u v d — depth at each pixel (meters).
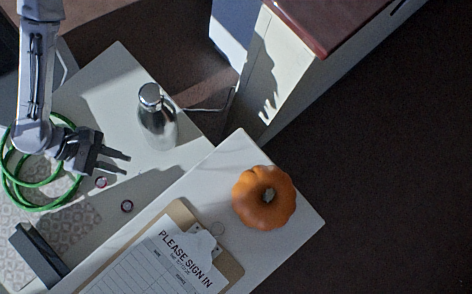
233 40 1.578
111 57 1.024
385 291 1.660
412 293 1.655
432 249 1.679
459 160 1.730
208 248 0.652
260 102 0.968
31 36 0.647
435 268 1.667
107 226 0.965
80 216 0.967
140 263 0.663
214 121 1.777
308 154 1.748
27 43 0.659
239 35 1.502
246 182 0.616
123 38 1.840
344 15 0.584
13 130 0.749
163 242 0.667
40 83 0.696
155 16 1.853
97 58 1.024
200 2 1.858
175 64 1.817
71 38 1.847
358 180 1.728
